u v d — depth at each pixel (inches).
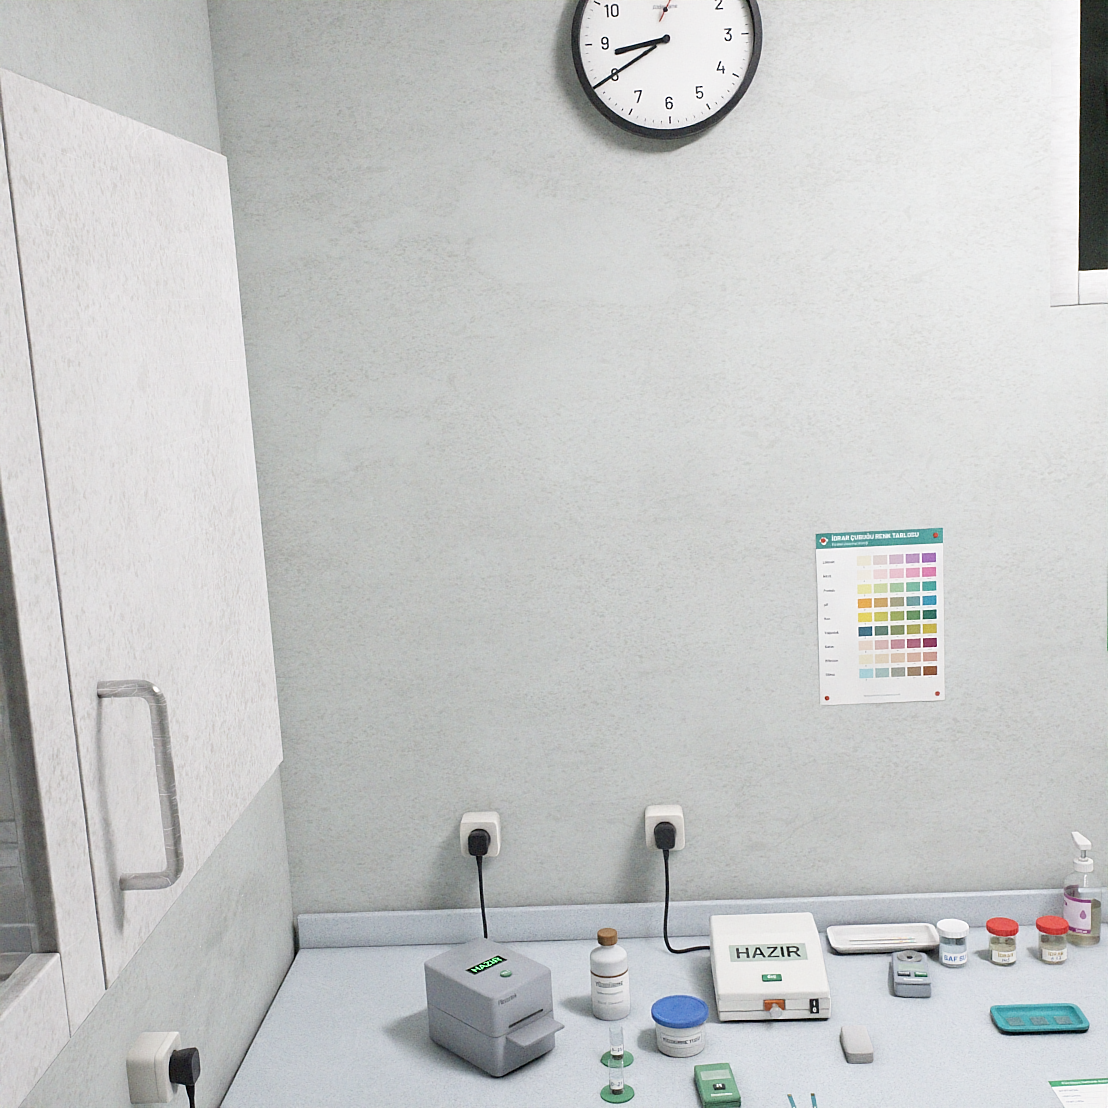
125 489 36.20
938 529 89.73
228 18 86.49
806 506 89.94
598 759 93.54
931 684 91.50
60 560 31.88
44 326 31.62
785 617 91.26
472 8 85.68
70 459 32.73
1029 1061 76.60
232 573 45.47
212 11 86.46
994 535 89.67
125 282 36.93
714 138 86.30
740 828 93.89
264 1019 86.29
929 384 88.23
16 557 29.61
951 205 86.30
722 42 84.47
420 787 94.50
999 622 90.62
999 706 91.58
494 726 93.50
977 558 89.98
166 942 71.11
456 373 89.57
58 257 32.60
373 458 90.78
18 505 29.83
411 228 88.14
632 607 91.64
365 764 94.41
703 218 87.16
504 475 90.55
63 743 31.55
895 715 92.02
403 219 88.07
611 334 88.67
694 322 88.28
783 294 87.72
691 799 93.71
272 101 87.22
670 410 89.31
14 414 29.85
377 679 93.34
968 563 90.06
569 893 95.28
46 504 31.26
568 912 94.35
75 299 33.49
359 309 89.17
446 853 95.22
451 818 94.77
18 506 29.83
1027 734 91.81
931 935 91.27
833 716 92.24
